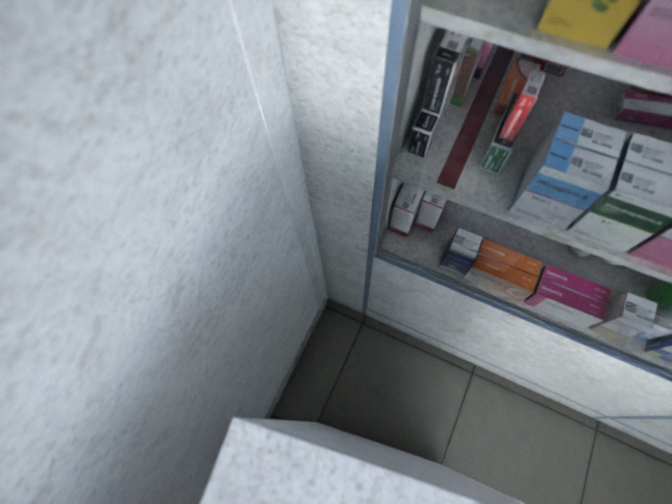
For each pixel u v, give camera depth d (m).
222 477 0.406
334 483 0.402
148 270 0.457
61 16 0.270
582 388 1.189
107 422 0.506
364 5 0.424
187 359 0.640
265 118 0.559
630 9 0.362
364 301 1.390
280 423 0.588
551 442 1.387
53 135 0.295
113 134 0.341
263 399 1.244
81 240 0.354
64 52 0.280
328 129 0.633
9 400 0.356
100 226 0.367
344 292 1.400
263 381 1.153
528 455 1.375
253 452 0.413
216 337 0.712
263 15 0.468
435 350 1.497
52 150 0.299
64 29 0.275
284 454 0.411
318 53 0.507
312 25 0.474
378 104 0.538
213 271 0.602
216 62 0.424
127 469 0.606
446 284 0.975
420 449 1.385
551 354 1.060
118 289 0.423
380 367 1.479
